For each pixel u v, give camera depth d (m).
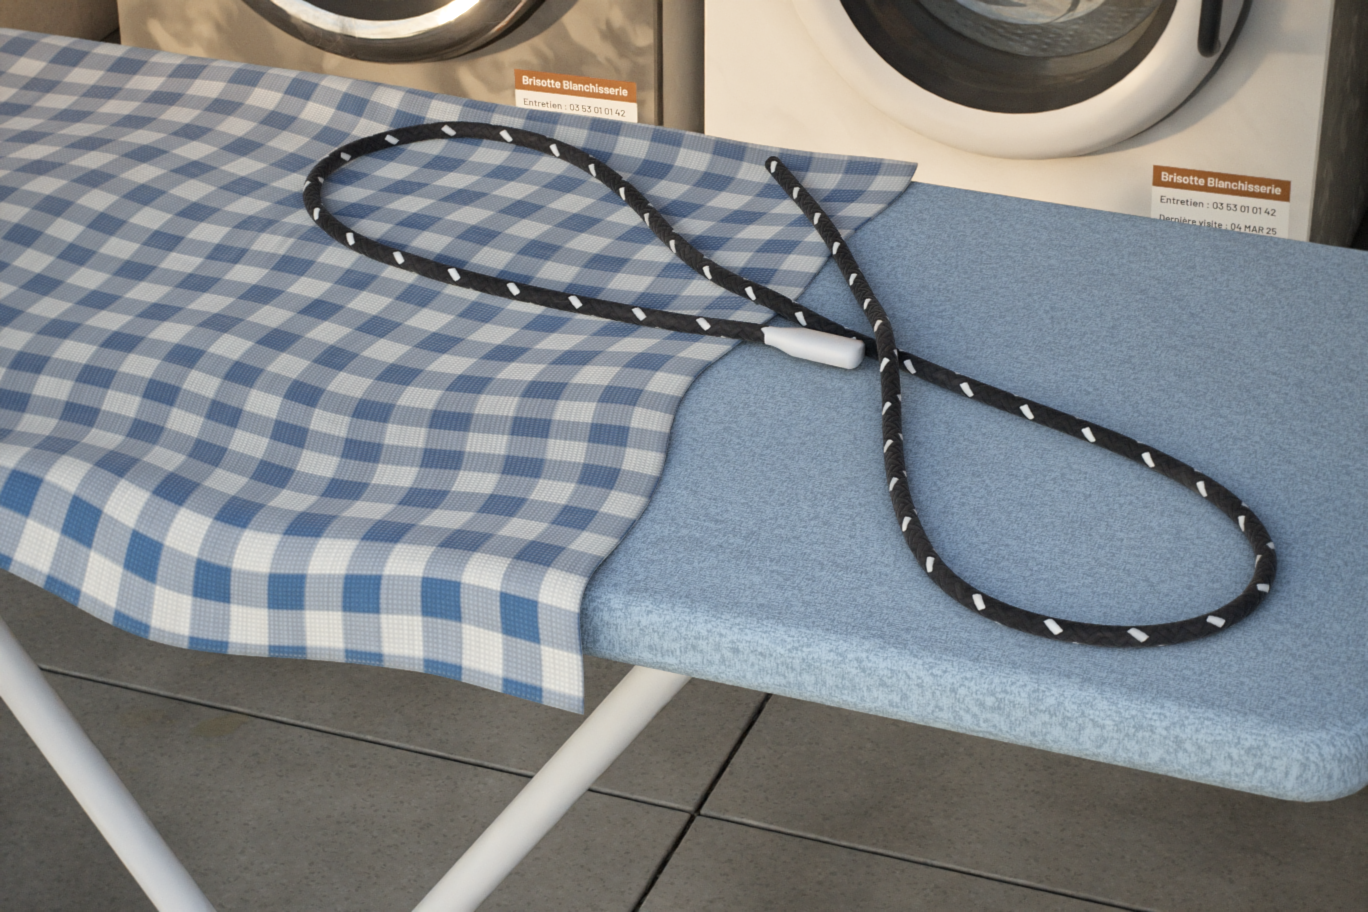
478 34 3.188
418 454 1.236
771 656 1.135
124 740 2.603
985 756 2.584
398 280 1.361
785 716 2.632
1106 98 2.983
